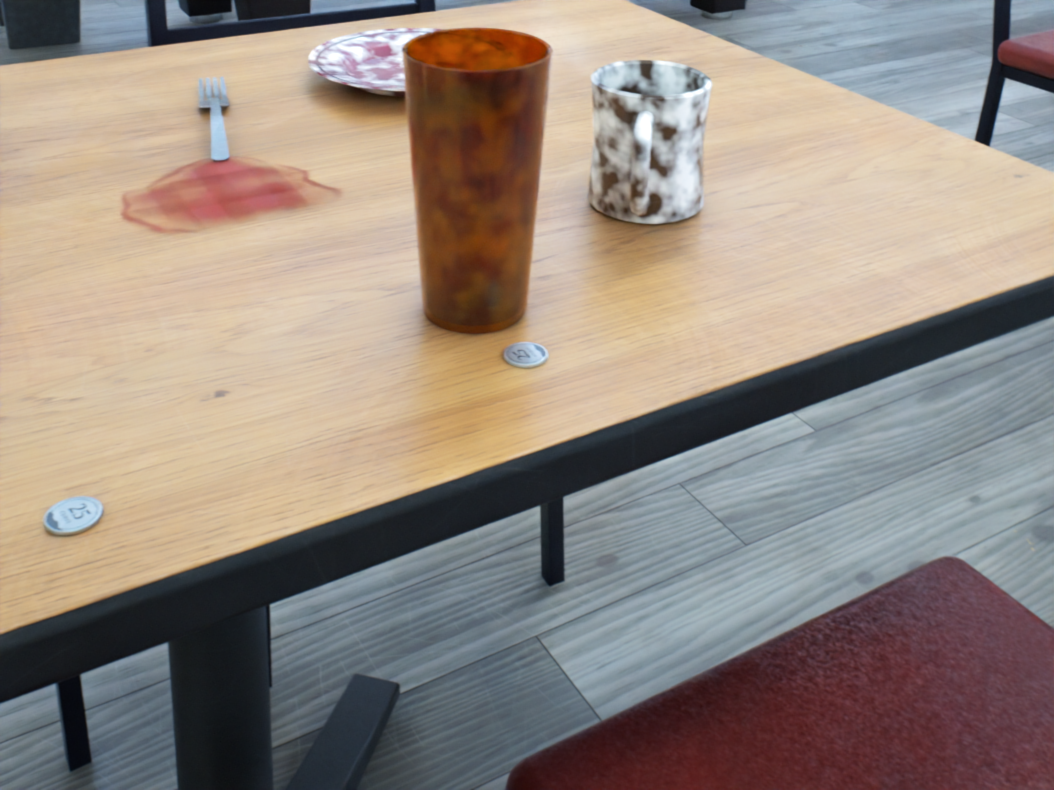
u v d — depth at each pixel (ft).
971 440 6.165
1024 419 6.355
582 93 3.621
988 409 6.435
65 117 3.320
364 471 1.873
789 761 2.472
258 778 3.222
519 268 2.533
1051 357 6.956
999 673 2.708
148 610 1.629
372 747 4.212
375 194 2.877
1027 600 5.087
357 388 2.091
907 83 11.743
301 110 3.420
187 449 1.915
